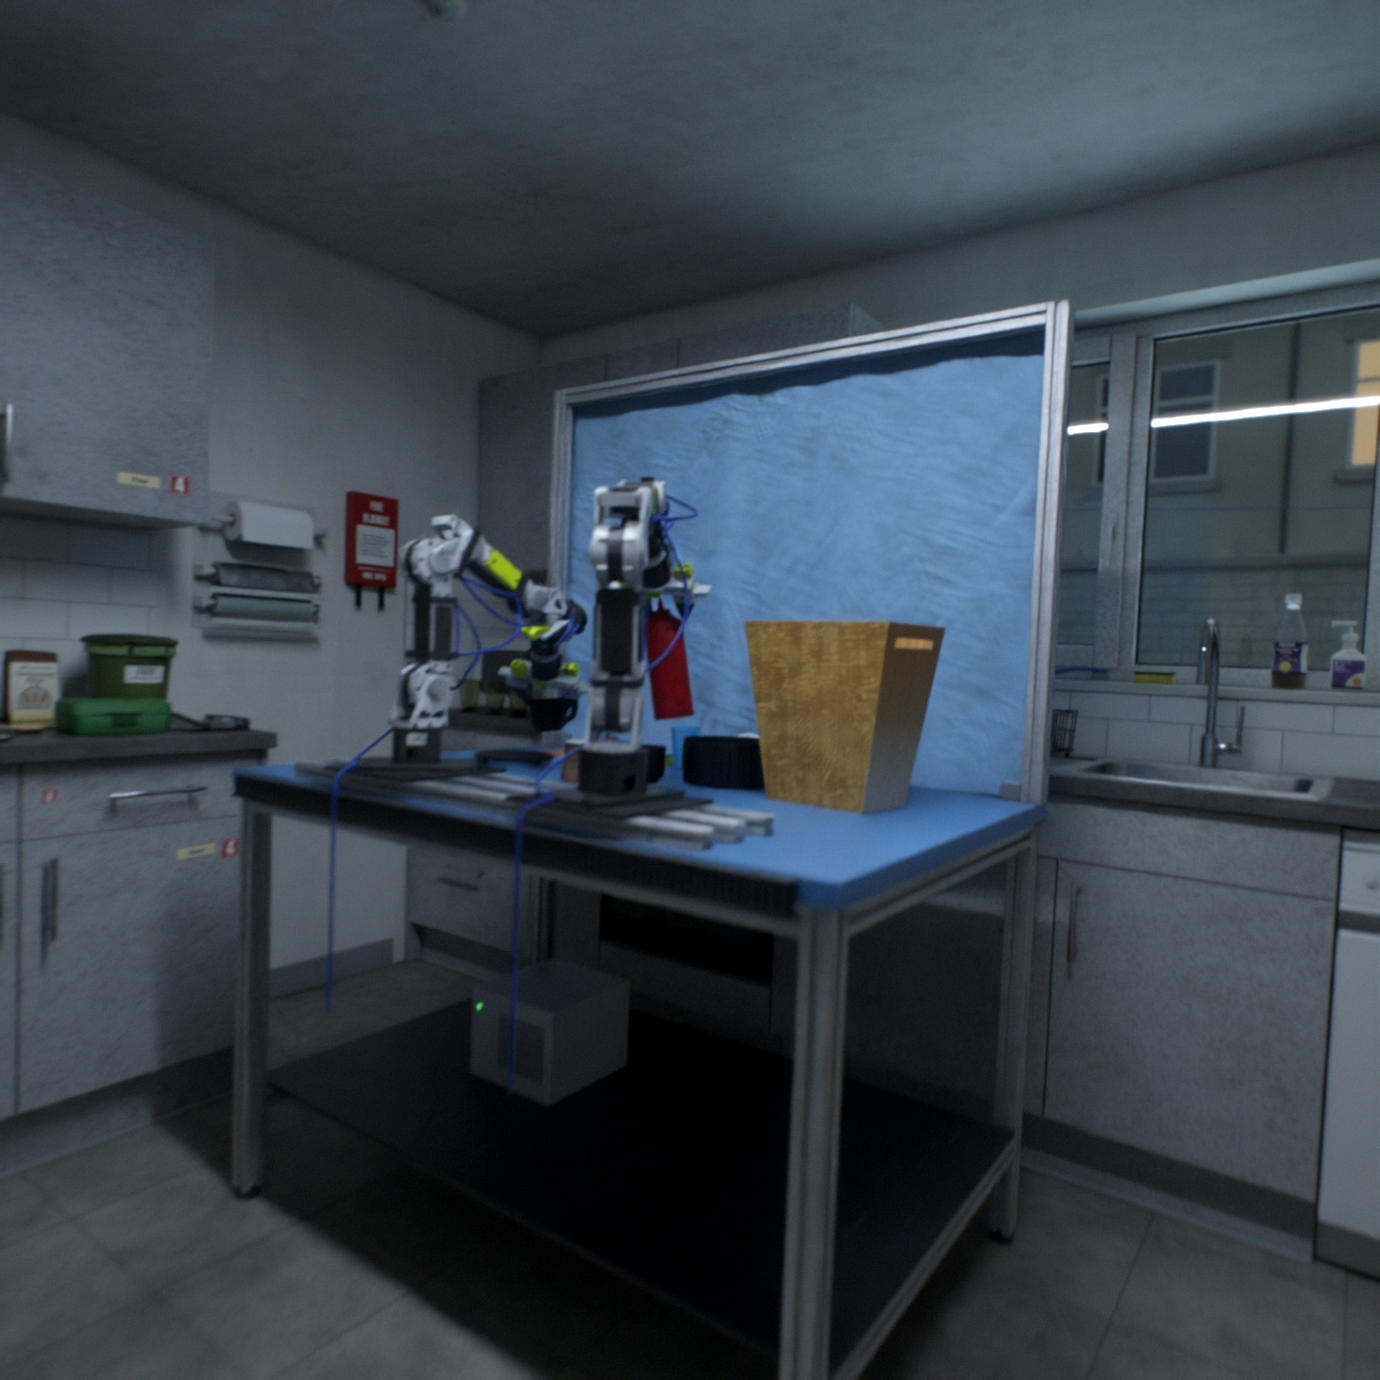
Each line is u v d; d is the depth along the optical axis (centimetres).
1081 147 224.8
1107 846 197.4
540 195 259.2
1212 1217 192.3
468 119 223.3
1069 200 250.2
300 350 293.1
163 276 228.2
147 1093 216.5
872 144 227.1
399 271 315.8
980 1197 166.5
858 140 225.6
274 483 288.6
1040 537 180.4
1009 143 224.3
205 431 238.4
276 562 290.0
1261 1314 167.4
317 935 309.4
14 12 191.3
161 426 229.8
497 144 233.9
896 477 203.7
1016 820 168.1
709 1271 137.2
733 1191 158.1
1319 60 189.9
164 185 258.1
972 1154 173.2
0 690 233.1
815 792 167.0
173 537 265.3
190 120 228.6
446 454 341.0
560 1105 185.6
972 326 188.6
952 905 217.2
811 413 215.9
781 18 183.8
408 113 221.8
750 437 225.7
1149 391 259.9
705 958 258.4
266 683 290.2
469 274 316.0
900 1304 137.6
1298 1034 177.9
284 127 230.1
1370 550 232.7
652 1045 216.0
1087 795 197.6
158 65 207.1
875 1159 170.1
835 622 161.2
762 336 278.1
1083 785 198.0
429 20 188.6
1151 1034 192.8
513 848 137.1
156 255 226.7
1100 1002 198.5
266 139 235.9
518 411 338.6
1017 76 198.9
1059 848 203.1
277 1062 251.6
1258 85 198.6
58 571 241.9
